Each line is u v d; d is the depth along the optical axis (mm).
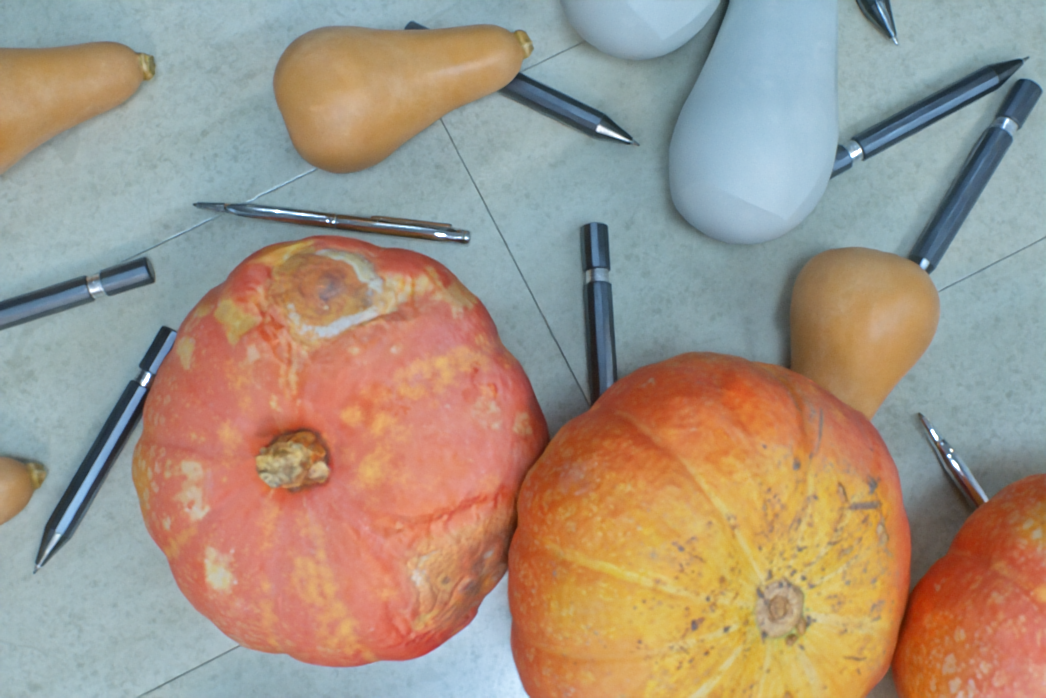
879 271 592
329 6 680
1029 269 661
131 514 638
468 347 547
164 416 561
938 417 649
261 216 653
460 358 543
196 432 550
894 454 645
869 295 589
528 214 663
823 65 615
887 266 594
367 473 530
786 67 605
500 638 630
